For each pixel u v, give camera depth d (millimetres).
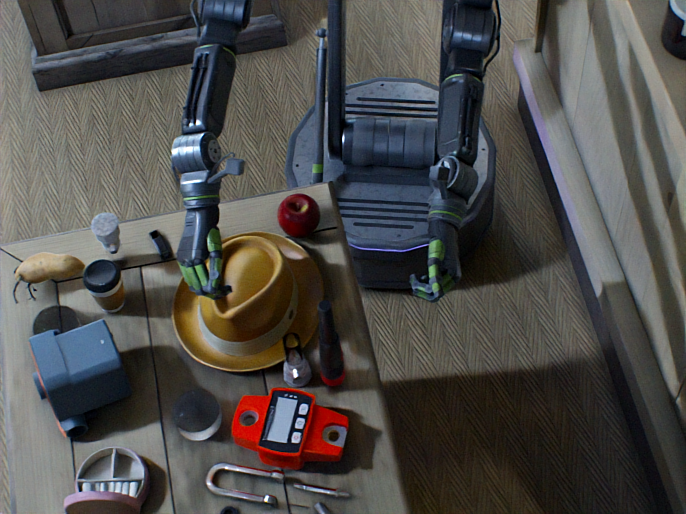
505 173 3417
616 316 2860
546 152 3186
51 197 3445
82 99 3617
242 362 2259
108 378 2149
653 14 1809
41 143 3542
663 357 2741
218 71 2150
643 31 1793
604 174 2917
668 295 2623
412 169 3084
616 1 1867
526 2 3728
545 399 3068
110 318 2319
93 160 3503
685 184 2391
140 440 2191
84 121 3575
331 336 2078
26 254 2399
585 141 3021
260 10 3580
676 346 2636
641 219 2706
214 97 2131
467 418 3052
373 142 3049
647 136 2559
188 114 2119
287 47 3681
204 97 2123
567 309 3193
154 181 3457
